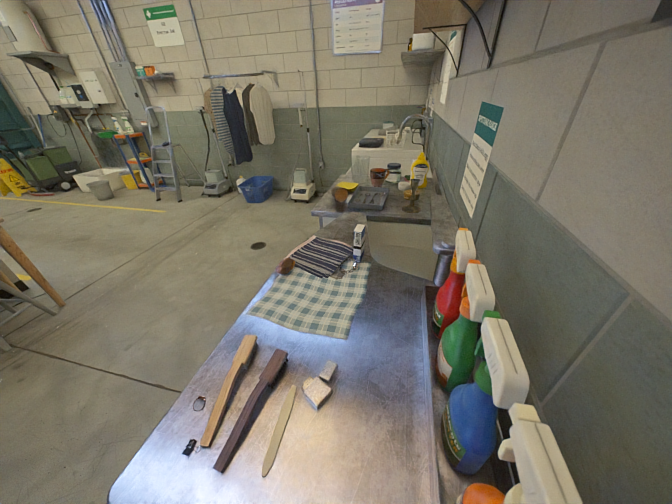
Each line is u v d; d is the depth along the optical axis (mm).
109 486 1035
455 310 471
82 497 1009
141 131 4200
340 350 512
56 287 2169
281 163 3898
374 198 1280
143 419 1248
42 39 3521
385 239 1171
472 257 409
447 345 405
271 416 411
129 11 3270
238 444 380
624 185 233
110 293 2077
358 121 3312
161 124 4039
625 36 251
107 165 4779
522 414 203
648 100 218
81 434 1201
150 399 1330
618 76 253
